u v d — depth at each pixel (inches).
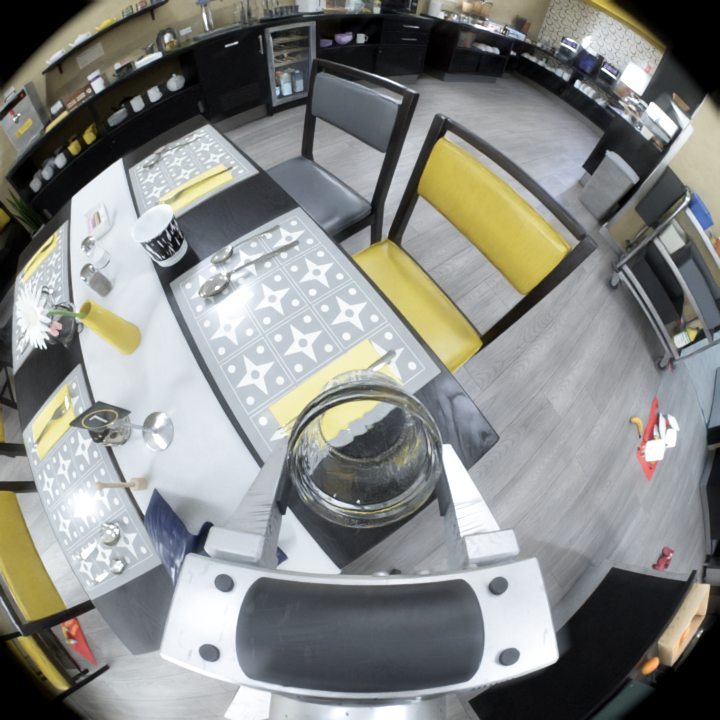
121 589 11.35
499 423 45.82
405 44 60.49
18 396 14.26
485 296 52.61
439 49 72.30
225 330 16.70
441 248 55.23
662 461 43.95
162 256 16.83
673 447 45.04
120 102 39.64
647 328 54.76
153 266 18.04
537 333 51.12
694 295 32.50
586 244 16.09
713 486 33.26
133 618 10.69
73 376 15.18
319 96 27.87
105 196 20.73
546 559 38.58
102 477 13.50
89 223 18.39
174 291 17.33
